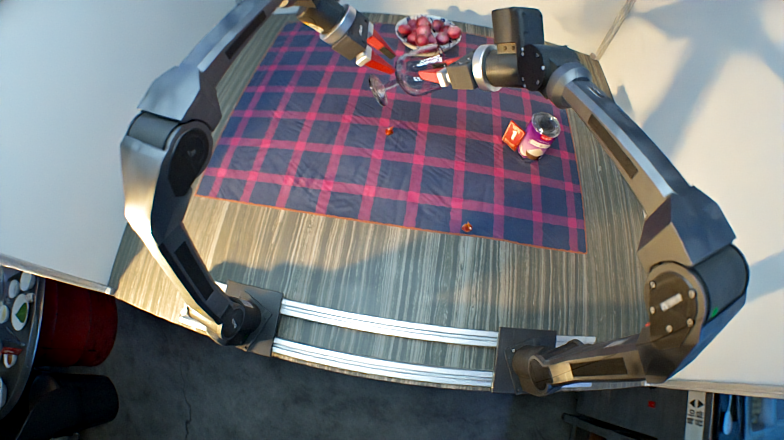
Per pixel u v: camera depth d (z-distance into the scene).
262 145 0.714
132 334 1.282
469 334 0.525
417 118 0.736
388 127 0.726
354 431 1.160
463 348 0.544
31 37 0.269
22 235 0.334
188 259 0.297
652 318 0.169
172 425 1.116
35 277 0.694
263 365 1.264
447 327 0.531
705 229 0.142
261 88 0.790
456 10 0.866
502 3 0.796
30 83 0.297
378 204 0.652
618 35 0.721
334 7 0.364
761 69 0.262
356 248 0.618
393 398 1.217
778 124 0.245
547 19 0.801
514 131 0.654
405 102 0.756
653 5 0.525
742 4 0.267
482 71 0.369
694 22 0.399
